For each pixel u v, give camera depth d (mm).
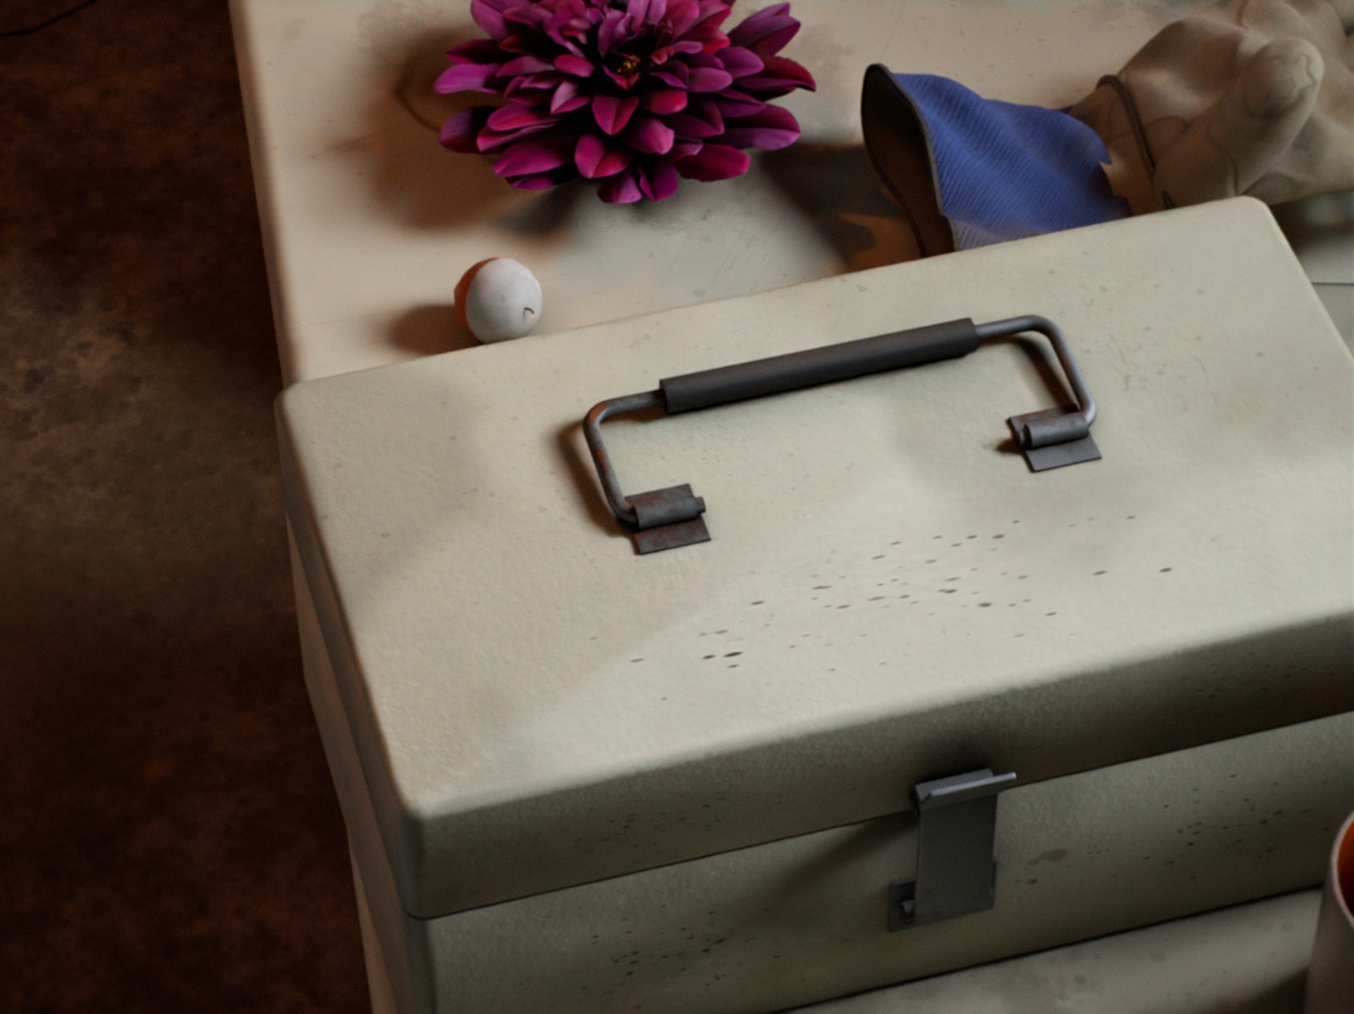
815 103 1519
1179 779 1193
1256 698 1175
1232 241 1265
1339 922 1154
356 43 1542
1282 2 1461
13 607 2328
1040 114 1463
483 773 1113
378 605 1157
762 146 1457
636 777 1118
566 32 1467
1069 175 1453
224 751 2252
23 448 2417
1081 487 1190
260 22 1551
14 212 2564
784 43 1488
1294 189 1416
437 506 1184
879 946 1212
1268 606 1157
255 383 2457
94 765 2245
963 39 1545
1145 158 1444
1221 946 1242
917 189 1473
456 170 1492
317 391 1218
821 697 1133
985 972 1235
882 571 1167
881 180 1488
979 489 1190
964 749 1152
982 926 1219
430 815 1106
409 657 1143
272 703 2277
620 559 1170
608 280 1450
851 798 1154
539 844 1128
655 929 1173
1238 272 1255
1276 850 1235
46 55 2672
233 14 1566
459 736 1123
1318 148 1415
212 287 2516
